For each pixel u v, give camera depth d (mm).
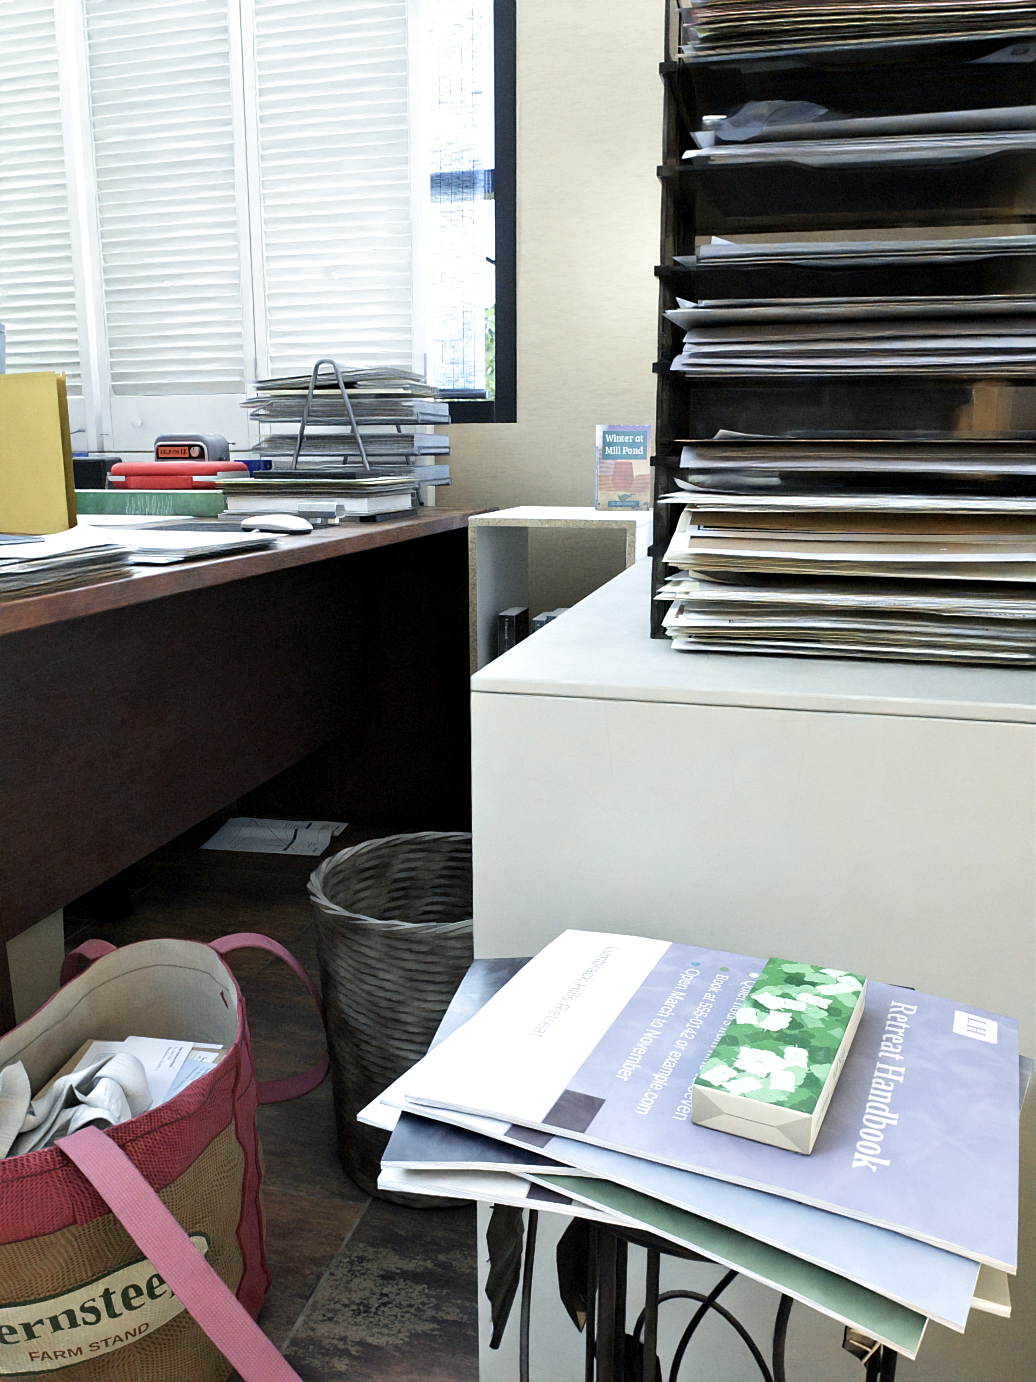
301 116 2296
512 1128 503
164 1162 857
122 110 2395
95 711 1488
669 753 719
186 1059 1067
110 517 1925
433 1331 1066
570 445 2357
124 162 2423
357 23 2218
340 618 2283
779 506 782
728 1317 721
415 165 2250
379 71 2238
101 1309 848
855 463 773
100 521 1836
